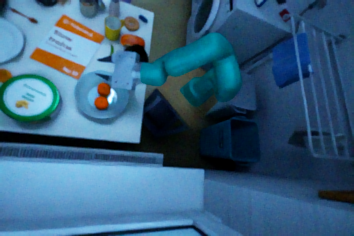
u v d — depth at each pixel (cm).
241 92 173.7
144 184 62.0
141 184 61.6
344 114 103.4
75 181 54.3
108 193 57.1
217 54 49.5
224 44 49.2
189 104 97.6
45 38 78.3
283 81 98.2
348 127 100.8
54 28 80.8
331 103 110.3
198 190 69.3
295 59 92.9
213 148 155.9
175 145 170.6
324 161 109.0
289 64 95.7
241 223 51.0
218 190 62.8
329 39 110.2
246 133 159.4
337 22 114.3
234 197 55.1
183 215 57.2
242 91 172.6
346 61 105.4
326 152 108.8
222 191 60.7
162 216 54.9
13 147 71.6
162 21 198.4
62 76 77.9
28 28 76.9
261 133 155.9
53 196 51.4
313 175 113.3
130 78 63.3
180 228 51.7
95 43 86.7
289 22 147.1
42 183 51.1
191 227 53.0
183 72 56.0
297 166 123.3
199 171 71.4
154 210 61.3
